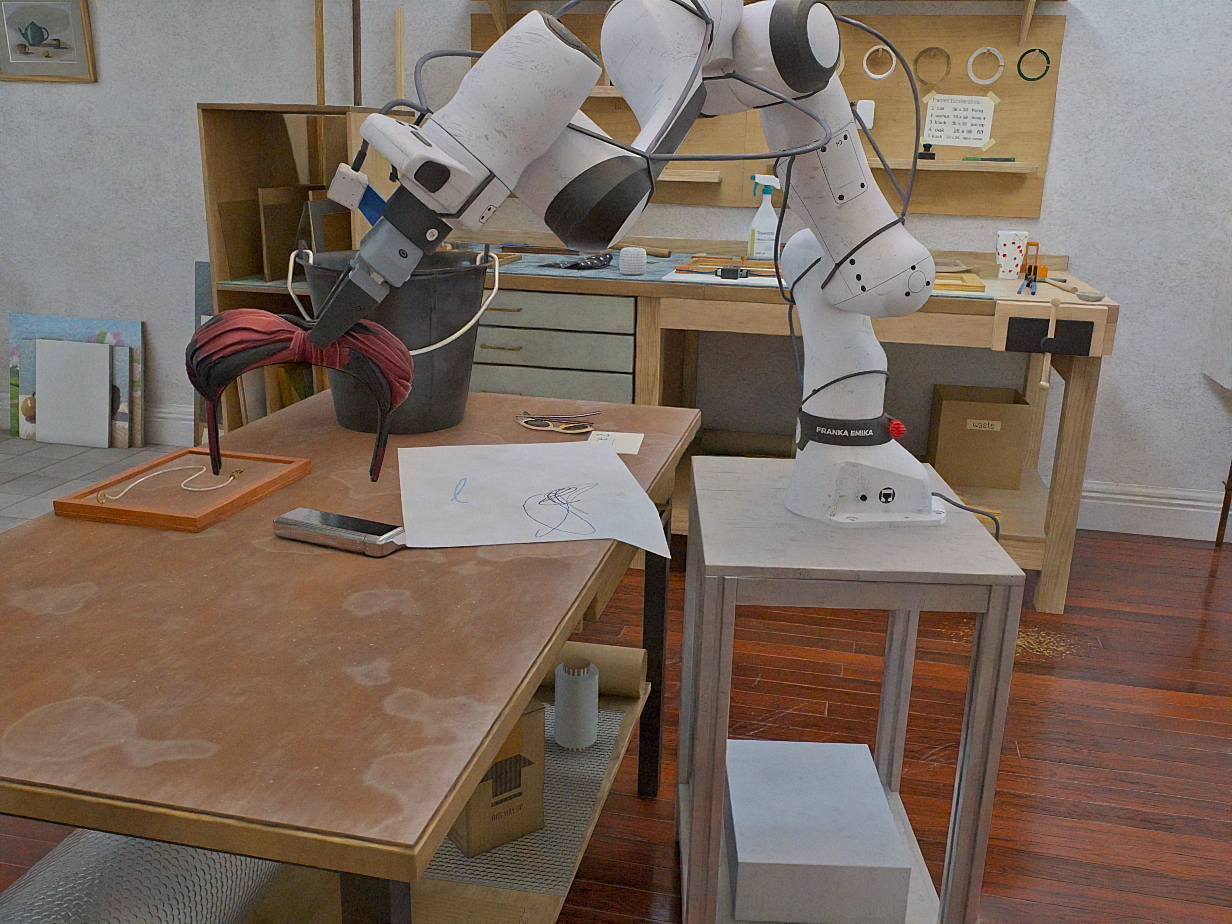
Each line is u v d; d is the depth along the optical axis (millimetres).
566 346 3046
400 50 3687
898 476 1461
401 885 811
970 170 3335
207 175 3289
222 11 3829
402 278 863
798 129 1302
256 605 1084
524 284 3010
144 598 1093
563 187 939
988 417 3284
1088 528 3654
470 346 1758
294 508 1367
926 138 3430
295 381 3583
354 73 3738
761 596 1323
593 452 1644
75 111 4057
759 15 1182
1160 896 1850
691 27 1077
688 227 3686
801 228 3607
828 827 1598
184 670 949
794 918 1542
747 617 2900
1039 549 2945
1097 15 3251
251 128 3500
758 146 3547
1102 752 2292
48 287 4291
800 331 2884
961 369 3621
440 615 1072
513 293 3037
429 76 3734
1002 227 3472
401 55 3690
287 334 892
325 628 1037
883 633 2827
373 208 882
